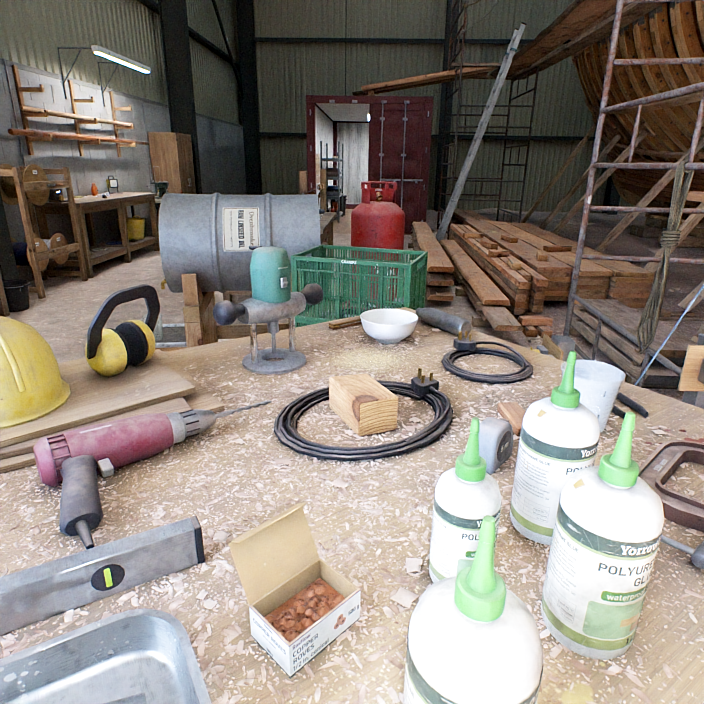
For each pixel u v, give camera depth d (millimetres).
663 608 549
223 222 2832
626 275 4962
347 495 728
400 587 569
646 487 465
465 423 937
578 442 586
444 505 532
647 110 7382
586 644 486
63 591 526
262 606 508
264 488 742
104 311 945
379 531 659
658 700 455
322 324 1497
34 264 5229
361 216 3410
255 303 1106
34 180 5351
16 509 690
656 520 444
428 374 1146
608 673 478
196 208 2846
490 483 535
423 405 1005
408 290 2351
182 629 465
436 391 1002
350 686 463
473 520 520
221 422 927
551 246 6019
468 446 528
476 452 526
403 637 512
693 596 566
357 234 3473
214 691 456
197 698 408
